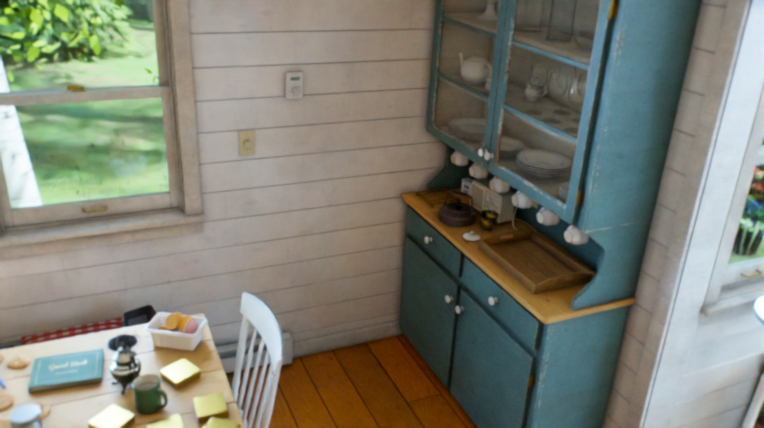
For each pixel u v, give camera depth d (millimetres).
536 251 2945
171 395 2142
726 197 2355
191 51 2794
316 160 3225
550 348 2563
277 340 2173
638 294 2637
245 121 3005
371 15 3057
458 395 3207
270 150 3108
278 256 3342
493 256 2861
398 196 3499
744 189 2383
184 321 2319
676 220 2395
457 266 3058
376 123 3281
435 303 3309
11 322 2919
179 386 2171
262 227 3243
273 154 3121
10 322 2918
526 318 2605
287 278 3412
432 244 3259
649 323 2603
